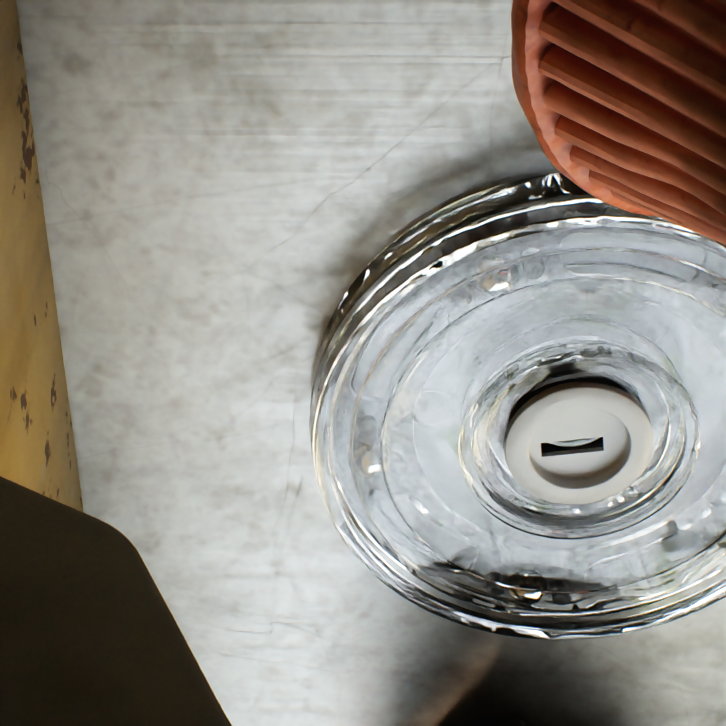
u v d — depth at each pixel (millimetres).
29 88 252
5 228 236
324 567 315
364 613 323
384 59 249
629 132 190
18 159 245
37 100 254
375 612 323
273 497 304
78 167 261
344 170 261
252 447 297
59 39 247
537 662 332
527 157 260
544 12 193
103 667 66
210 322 280
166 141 258
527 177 262
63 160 260
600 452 282
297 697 338
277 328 280
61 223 267
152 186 263
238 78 251
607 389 270
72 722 63
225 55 249
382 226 268
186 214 266
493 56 249
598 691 337
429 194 264
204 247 270
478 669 333
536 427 275
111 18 245
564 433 279
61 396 282
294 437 295
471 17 245
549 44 197
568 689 336
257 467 300
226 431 294
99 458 298
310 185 263
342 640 328
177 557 314
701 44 175
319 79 251
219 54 249
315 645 329
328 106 254
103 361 285
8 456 239
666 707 340
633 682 335
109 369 286
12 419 242
